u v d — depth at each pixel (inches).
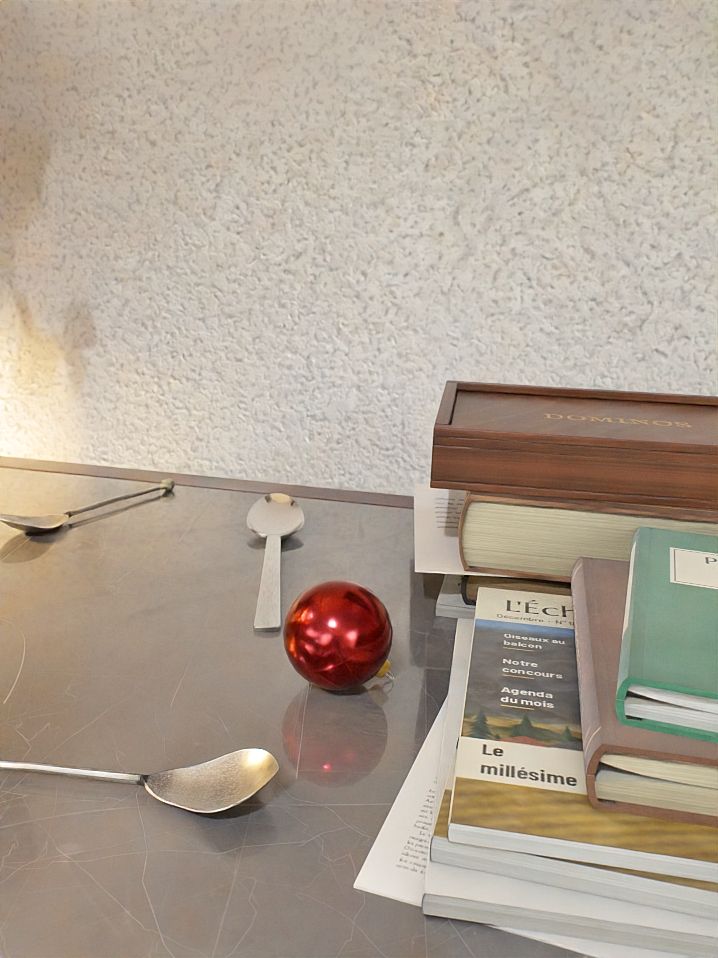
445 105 27.22
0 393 33.08
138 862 12.87
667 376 27.97
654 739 12.42
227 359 30.87
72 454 33.14
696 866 11.70
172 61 28.58
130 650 18.85
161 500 28.30
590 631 15.55
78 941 11.49
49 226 30.94
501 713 14.84
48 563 23.15
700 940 11.48
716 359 27.54
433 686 17.86
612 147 26.57
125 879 12.55
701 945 11.50
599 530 19.69
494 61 26.62
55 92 29.64
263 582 21.76
